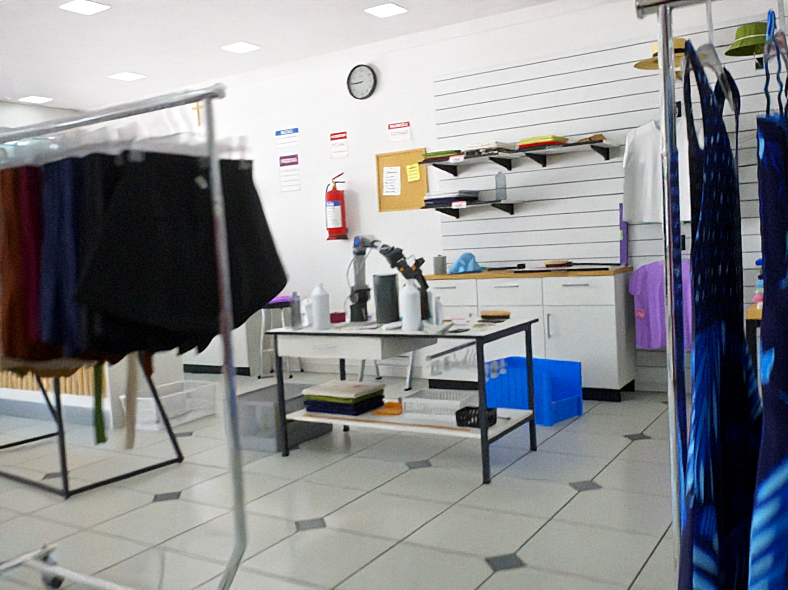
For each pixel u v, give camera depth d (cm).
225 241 160.9
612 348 445.6
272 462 369.3
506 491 308.0
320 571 242.9
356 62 573.4
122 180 139.9
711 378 96.7
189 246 152.5
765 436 87.1
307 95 601.0
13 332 157.6
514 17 503.3
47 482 358.1
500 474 330.3
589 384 455.2
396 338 350.6
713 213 96.2
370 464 356.4
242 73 635.1
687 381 464.4
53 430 466.9
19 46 519.0
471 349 495.7
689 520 92.4
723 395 102.3
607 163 479.1
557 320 462.1
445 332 323.8
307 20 498.2
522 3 488.8
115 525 295.4
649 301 446.7
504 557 245.3
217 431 439.3
